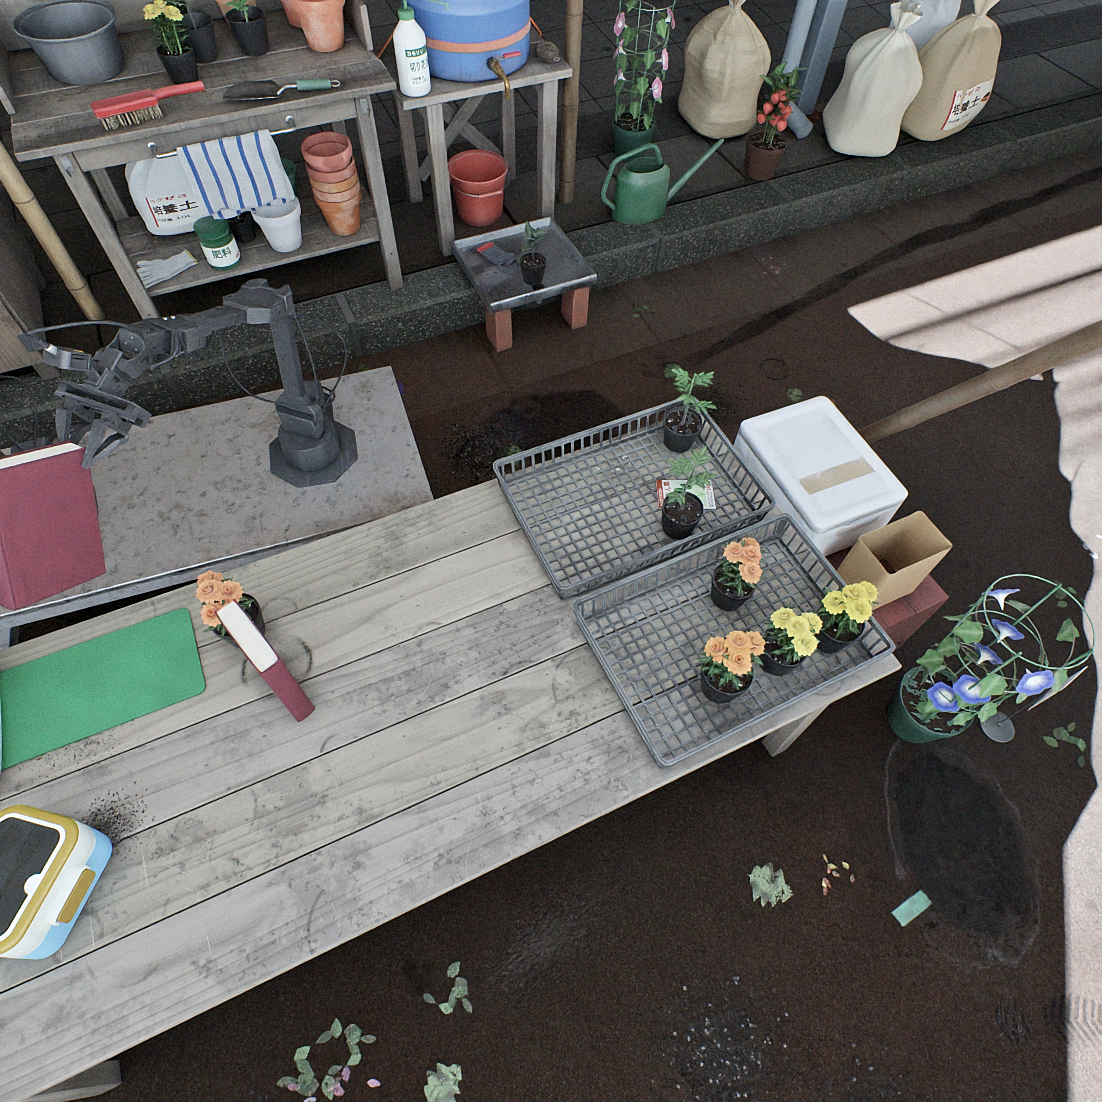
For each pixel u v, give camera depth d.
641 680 1.381
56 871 1.064
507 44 2.190
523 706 1.347
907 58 2.777
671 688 1.383
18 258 2.267
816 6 2.926
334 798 1.248
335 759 1.284
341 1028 1.500
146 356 1.135
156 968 1.105
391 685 1.361
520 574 1.501
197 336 1.203
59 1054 1.044
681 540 1.473
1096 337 1.300
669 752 1.303
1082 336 1.323
